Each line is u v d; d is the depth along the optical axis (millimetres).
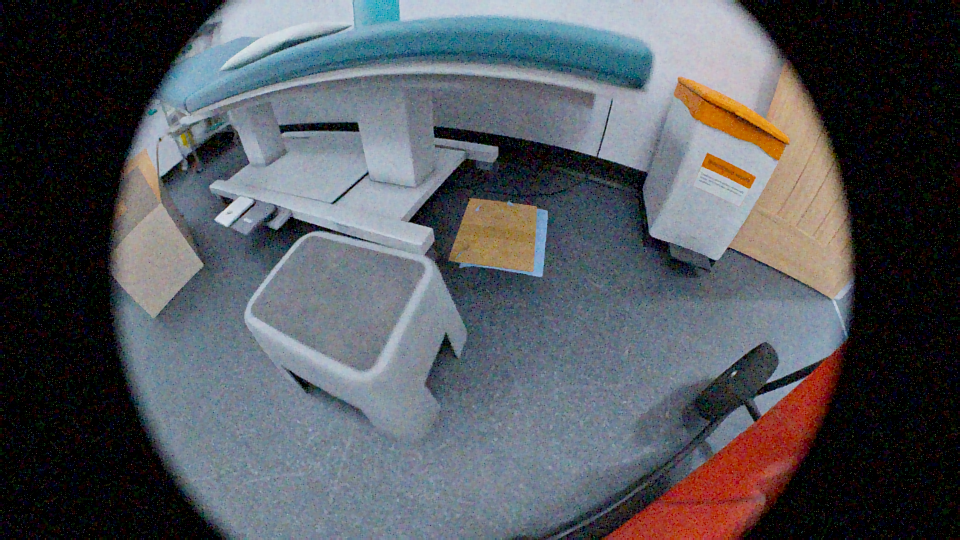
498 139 1051
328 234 473
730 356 534
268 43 466
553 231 817
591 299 660
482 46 240
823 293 645
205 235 816
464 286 680
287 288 389
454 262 730
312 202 730
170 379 427
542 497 379
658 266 736
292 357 331
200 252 751
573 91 305
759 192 487
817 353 486
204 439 360
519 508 368
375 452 425
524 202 907
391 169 752
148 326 513
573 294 669
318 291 388
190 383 438
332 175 825
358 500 360
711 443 402
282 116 1305
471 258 734
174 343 499
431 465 418
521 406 495
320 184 791
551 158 1037
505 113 968
